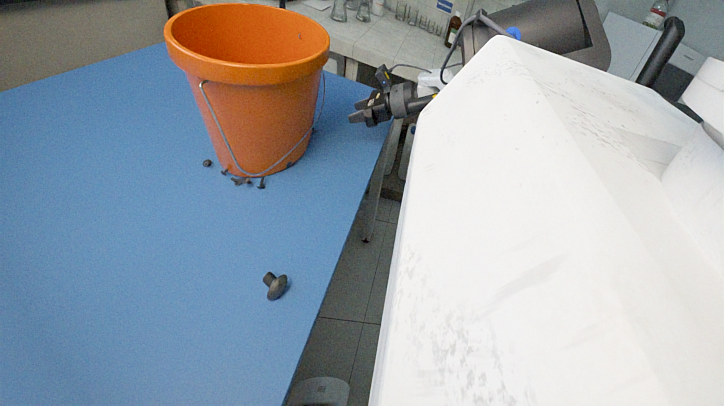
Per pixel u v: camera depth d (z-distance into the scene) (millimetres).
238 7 504
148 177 432
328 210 513
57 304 298
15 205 346
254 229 436
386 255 1205
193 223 408
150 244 369
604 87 116
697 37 1453
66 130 437
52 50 626
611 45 1503
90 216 367
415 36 1355
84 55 687
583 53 189
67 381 264
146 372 287
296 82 455
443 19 1588
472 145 76
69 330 288
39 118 435
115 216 378
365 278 1096
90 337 290
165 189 429
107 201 387
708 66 50
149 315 319
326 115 720
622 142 71
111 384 273
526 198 53
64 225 350
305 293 397
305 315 377
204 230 407
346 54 1003
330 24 1042
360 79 1159
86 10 670
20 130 412
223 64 358
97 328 296
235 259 395
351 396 822
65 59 652
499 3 1569
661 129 94
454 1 1543
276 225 454
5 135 399
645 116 101
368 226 1177
